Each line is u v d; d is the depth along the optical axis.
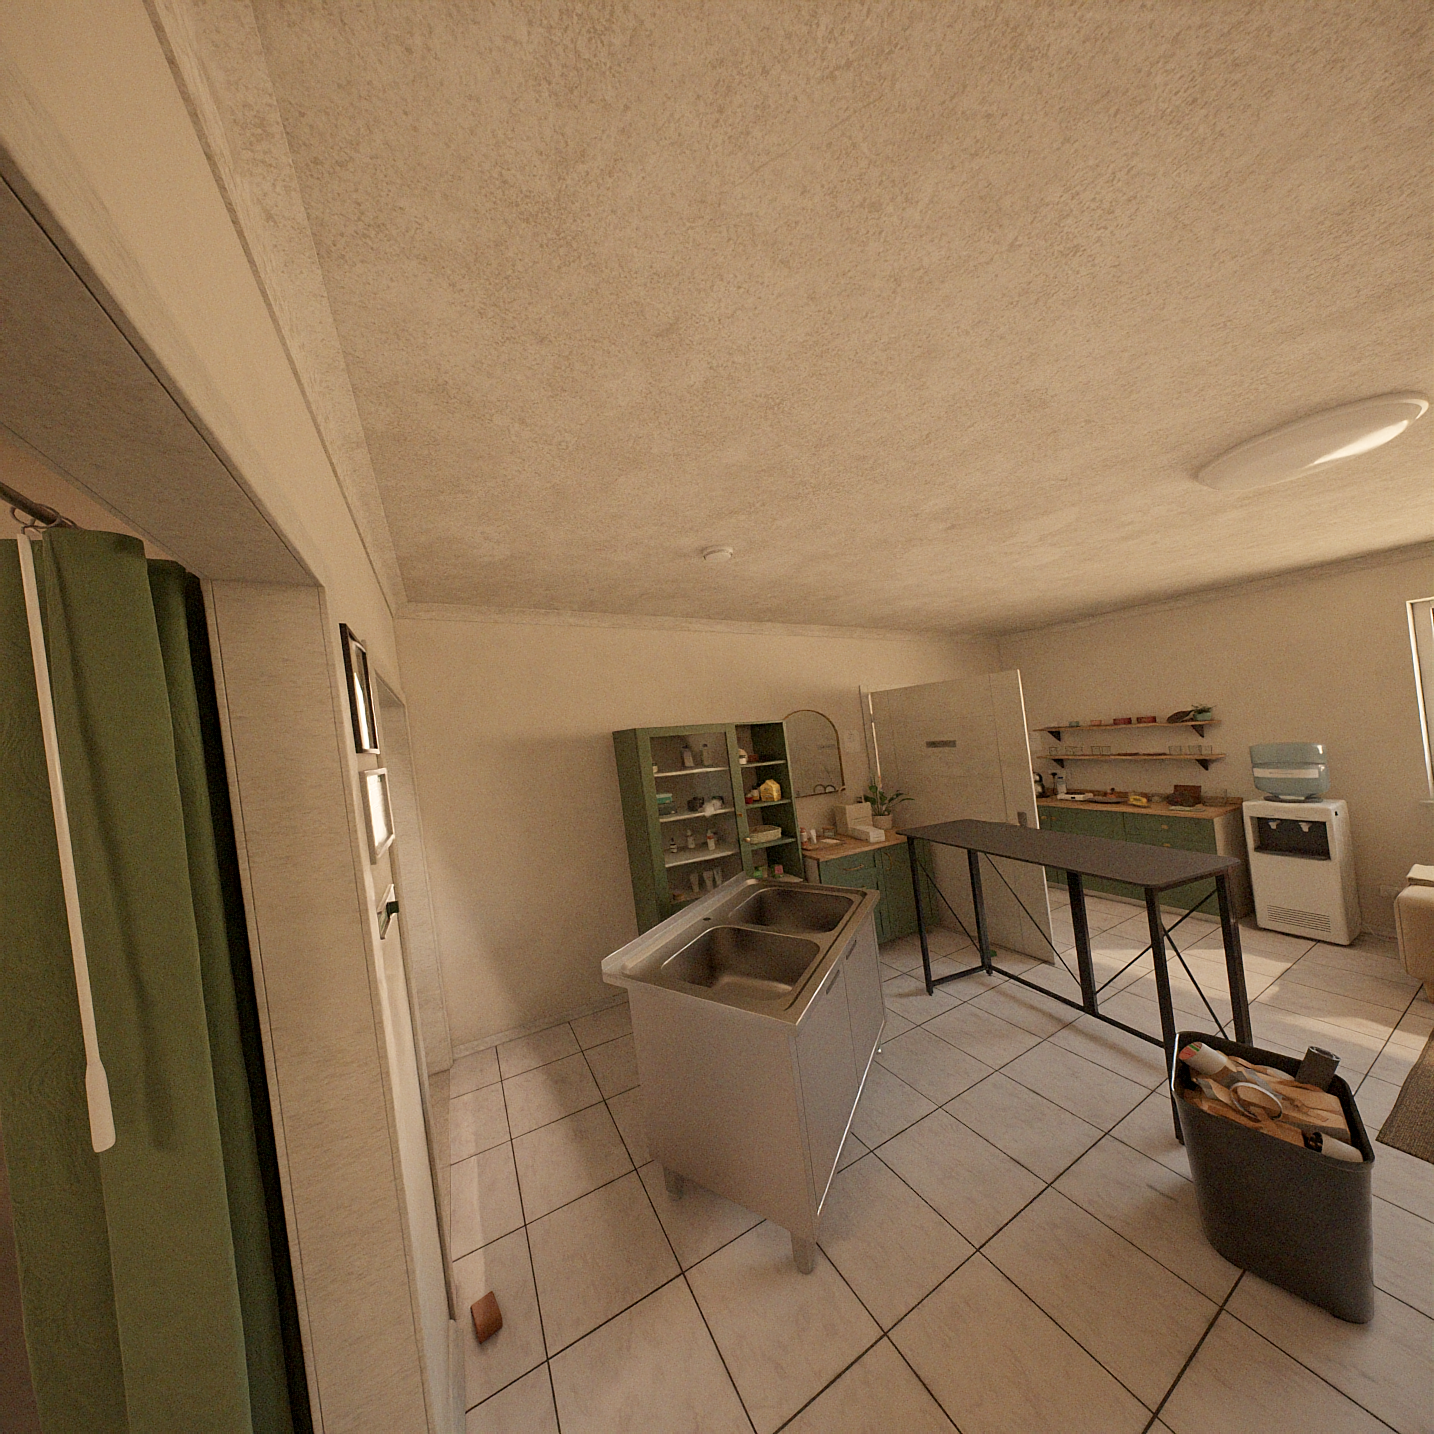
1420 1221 1.165
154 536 0.536
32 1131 0.557
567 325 0.765
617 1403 0.948
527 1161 1.523
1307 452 1.227
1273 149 0.592
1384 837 2.502
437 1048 1.990
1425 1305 1.006
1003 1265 1.137
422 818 2.080
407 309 0.718
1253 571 2.556
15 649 0.564
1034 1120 1.536
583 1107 1.734
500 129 0.519
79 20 0.289
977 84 0.511
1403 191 0.653
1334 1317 0.998
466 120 0.509
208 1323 0.585
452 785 2.140
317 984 0.694
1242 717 2.897
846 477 1.292
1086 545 1.963
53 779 0.538
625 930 2.464
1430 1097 1.509
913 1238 1.211
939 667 3.725
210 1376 0.584
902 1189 1.341
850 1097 1.439
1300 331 0.892
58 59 0.264
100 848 0.567
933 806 2.993
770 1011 1.160
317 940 0.697
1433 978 1.913
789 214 0.625
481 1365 1.022
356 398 0.885
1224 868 1.480
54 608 0.562
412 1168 0.879
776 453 1.157
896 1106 1.633
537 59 0.468
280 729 0.692
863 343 0.845
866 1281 1.125
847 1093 1.420
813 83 0.500
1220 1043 1.319
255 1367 0.650
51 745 0.539
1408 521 1.960
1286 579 2.676
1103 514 1.663
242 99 0.470
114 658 0.573
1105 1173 1.343
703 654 2.767
